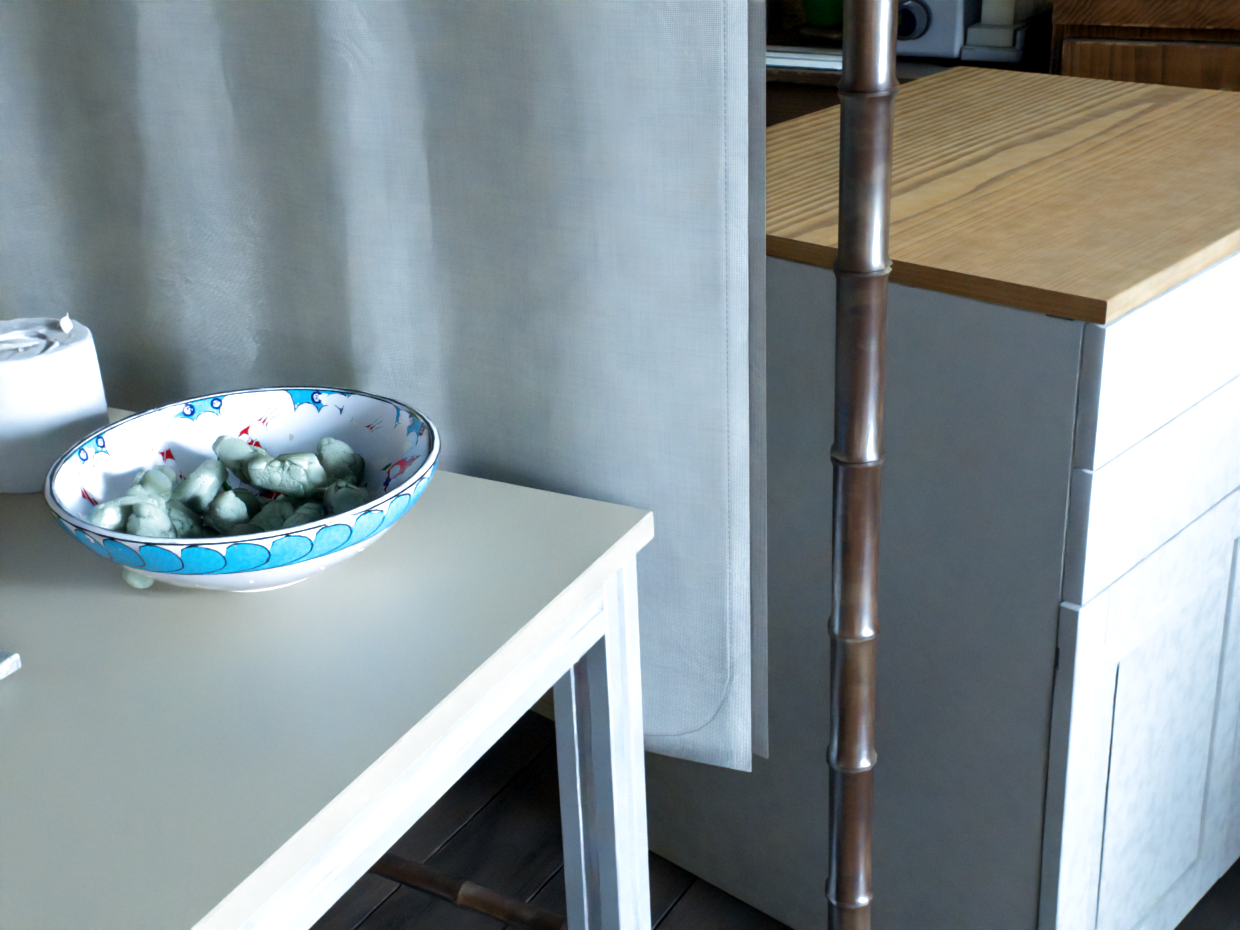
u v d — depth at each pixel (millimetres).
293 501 1091
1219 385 1484
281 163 1249
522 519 1135
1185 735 1649
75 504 1044
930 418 1423
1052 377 1326
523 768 2083
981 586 1447
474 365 1231
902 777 1593
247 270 1311
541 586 1044
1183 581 1556
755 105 1051
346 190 1213
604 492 1194
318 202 1236
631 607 1156
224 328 1344
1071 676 1410
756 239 1087
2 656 968
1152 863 1669
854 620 1133
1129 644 1488
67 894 783
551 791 2034
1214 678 1688
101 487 1083
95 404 1219
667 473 1163
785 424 1543
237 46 1229
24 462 1194
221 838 816
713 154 1053
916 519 1472
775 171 1691
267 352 1337
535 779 2059
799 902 1761
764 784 1737
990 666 1470
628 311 1124
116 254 1380
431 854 1931
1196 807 1728
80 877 794
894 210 1535
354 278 1242
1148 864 1660
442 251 1205
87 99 1327
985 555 1432
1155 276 1324
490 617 1009
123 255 1375
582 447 1188
